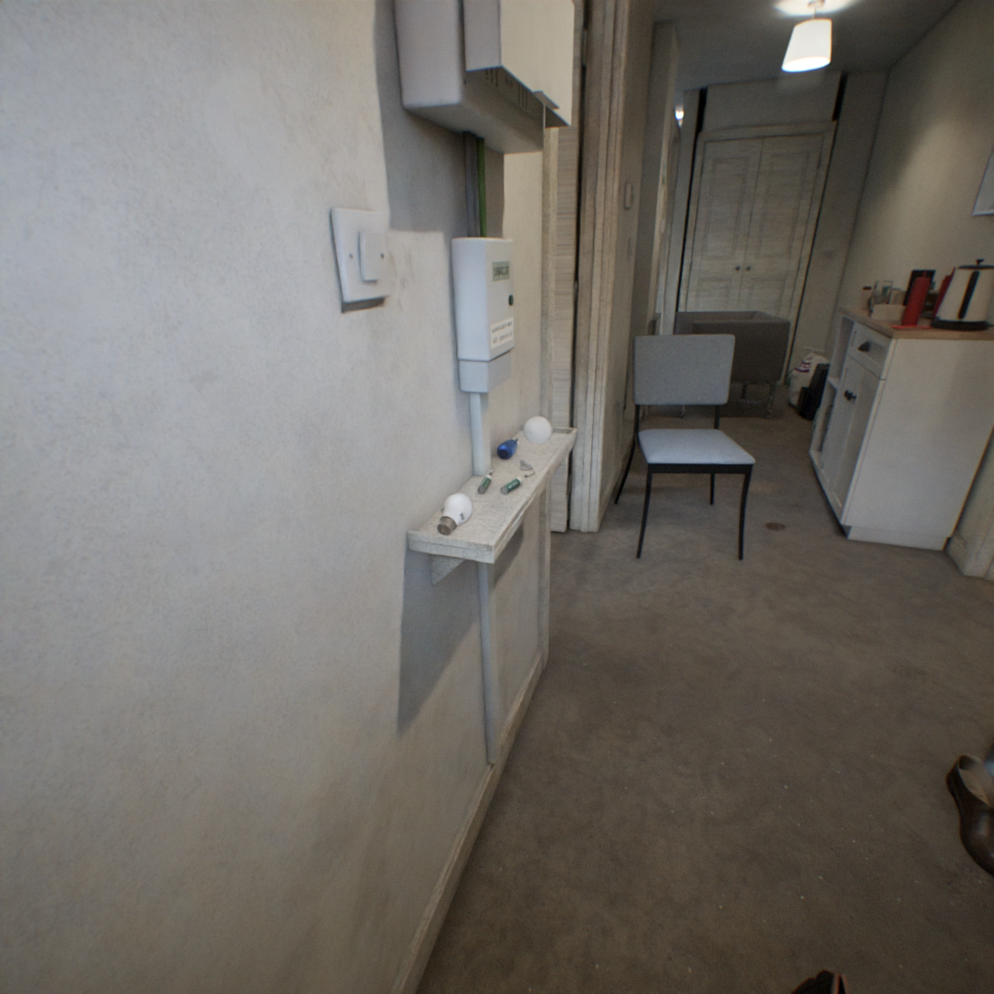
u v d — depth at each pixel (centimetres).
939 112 303.7
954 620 188.9
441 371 79.3
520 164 100.2
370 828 75.6
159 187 35.7
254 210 43.4
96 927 37.9
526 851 119.1
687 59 377.8
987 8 261.4
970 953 100.4
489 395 99.6
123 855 39.3
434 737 94.4
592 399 226.4
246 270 43.3
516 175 98.9
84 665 34.9
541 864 116.5
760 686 162.4
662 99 328.8
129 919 40.4
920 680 163.3
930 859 115.9
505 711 139.0
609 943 103.0
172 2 35.1
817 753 140.6
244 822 51.0
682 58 375.6
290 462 51.0
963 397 206.2
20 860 32.7
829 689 160.8
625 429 397.3
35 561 31.4
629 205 220.5
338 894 69.4
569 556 233.8
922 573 216.2
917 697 157.2
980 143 250.9
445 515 75.9
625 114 188.3
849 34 339.3
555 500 246.0
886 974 97.8
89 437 33.5
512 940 103.8
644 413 435.0
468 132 72.8
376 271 58.1
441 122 67.6
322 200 50.8
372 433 63.8
